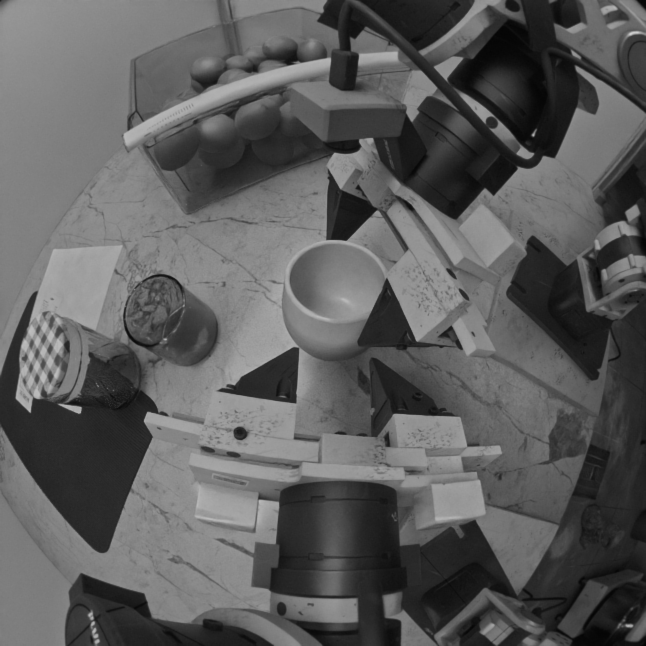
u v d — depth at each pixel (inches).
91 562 9.83
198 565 10.49
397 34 2.35
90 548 10.17
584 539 32.32
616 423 41.59
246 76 13.52
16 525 9.12
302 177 16.43
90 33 7.89
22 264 14.59
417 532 10.47
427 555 9.75
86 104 12.79
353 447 4.79
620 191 63.38
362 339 7.85
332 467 4.47
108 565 9.94
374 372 7.81
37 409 12.49
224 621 2.29
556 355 12.48
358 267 9.94
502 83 3.46
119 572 9.87
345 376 13.16
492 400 12.61
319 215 15.57
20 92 6.47
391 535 3.97
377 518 4.05
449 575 9.30
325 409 12.77
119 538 10.63
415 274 5.44
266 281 14.52
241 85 9.28
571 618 20.78
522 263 13.57
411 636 8.41
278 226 15.43
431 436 5.64
